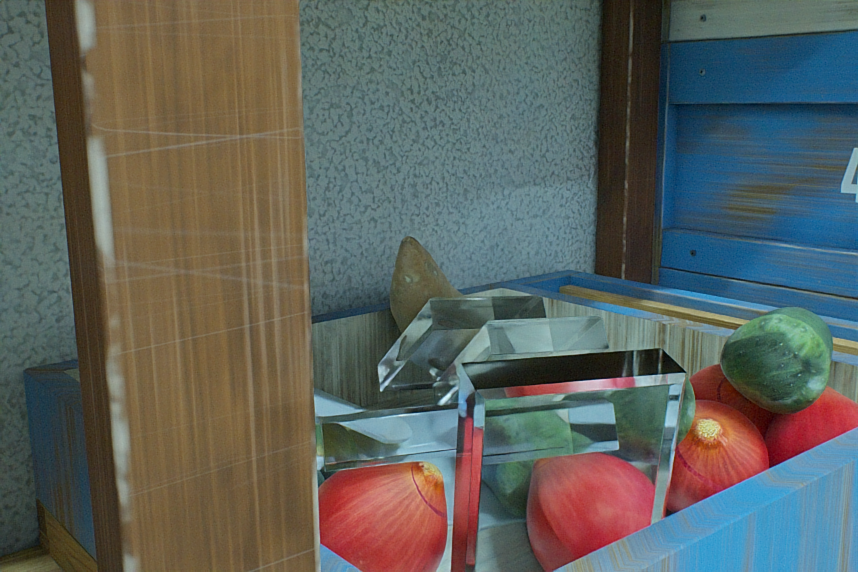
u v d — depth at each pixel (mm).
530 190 881
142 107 177
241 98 190
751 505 386
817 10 790
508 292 827
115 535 193
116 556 194
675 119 935
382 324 752
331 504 427
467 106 815
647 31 887
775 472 419
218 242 192
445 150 807
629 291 834
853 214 810
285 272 203
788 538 405
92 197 176
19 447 614
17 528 621
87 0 168
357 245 763
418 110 781
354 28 729
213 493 200
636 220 921
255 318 200
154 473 191
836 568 441
